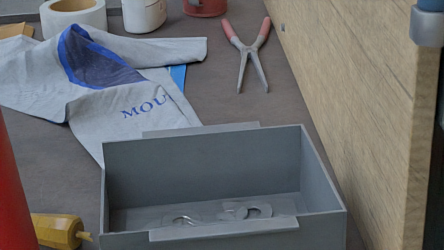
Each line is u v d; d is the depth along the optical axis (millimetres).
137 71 1089
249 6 1401
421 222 588
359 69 696
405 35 549
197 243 627
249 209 772
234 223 620
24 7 1399
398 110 579
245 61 1129
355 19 699
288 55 1140
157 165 777
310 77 960
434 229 909
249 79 1095
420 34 449
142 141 763
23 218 467
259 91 1056
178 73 1118
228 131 769
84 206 807
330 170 853
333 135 837
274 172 796
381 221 652
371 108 661
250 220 624
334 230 637
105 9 1292
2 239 452
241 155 783
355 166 738
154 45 1181
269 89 1060
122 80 1077
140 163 773
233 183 796
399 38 565
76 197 824
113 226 765
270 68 1129
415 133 554
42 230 729
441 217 898
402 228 591
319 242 641
